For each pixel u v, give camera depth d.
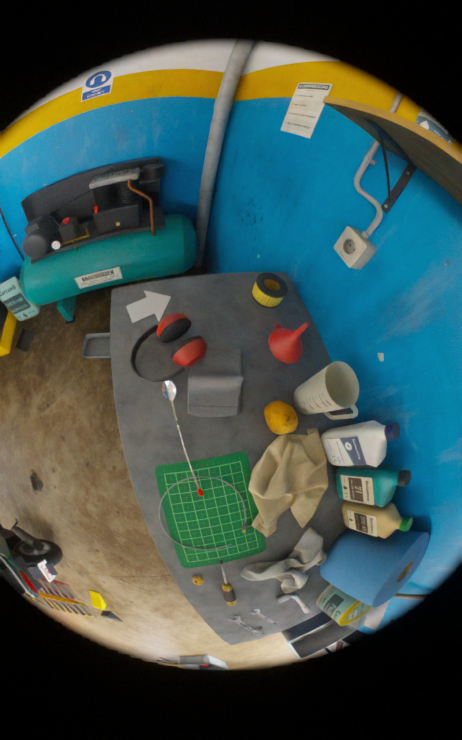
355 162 0.249
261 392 0.496
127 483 0.992
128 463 0.365
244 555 0.305
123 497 0.942
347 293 0.465
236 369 0.499
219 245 1.371
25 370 1.084
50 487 0.796
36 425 0.956
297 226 0.571
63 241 0.841
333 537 0.341
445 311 0.203
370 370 0.435
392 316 0.343
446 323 0.206
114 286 1.576
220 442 0.427
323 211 0.439
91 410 1.133
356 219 0.348
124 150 0.659
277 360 0.543
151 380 0.432
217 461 0.405
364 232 0.323
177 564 0.270
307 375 0.542
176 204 1.240
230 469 0.402
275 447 0.421
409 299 0.286
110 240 0.971
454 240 0.127
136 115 0.427
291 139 0.380
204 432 0.430
